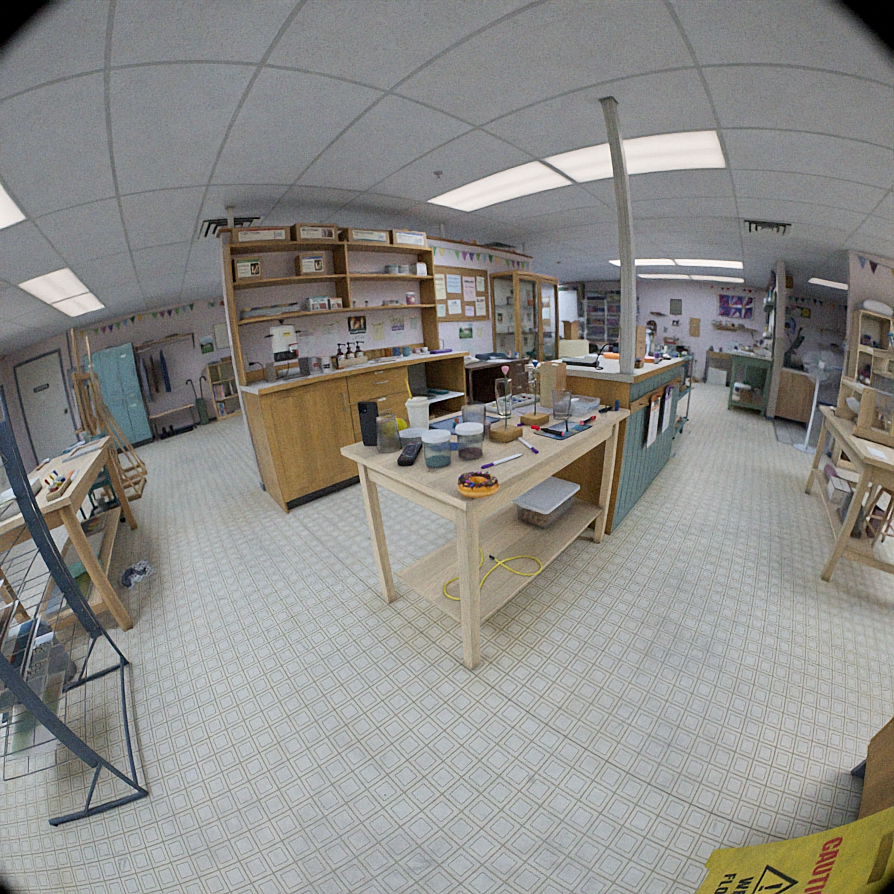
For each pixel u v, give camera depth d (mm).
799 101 412
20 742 314
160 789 577
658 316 7204
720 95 668
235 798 636
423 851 559
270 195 1931
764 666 862
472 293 3773
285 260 2334
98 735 659
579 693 997
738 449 2853
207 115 829
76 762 507
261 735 868
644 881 370
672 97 823
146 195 1266
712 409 4338
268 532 2108
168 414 5209
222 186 1565
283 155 1423
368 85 942
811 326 4496
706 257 3828
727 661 948
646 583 1447
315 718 958
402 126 1344
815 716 575
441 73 903
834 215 1170
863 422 1015
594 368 1725
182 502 2582
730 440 3102
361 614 1441
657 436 2189
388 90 1001
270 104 919
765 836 323
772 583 1232
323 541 1997
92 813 362
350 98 1022
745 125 798
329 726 933
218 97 740
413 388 3543
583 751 796
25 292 1446
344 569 1745
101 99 383
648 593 1385
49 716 351
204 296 4930
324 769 785
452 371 3312
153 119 678
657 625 1206
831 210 1132
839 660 705
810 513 1663
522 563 1377
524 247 4286
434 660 1200
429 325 3353
